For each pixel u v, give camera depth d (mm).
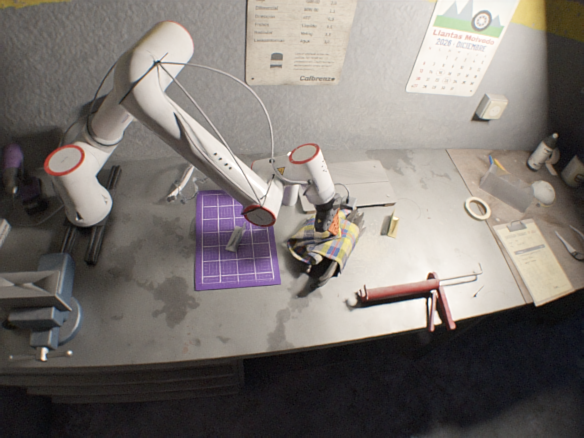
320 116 1211
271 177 848
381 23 949
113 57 893
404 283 1036
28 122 987
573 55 1093
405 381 1712
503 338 1895
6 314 764
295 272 1021
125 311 891
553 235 1225
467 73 1131
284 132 1245
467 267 1093
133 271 963
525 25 981
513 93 1234
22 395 1208
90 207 961
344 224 1060
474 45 1037
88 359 801
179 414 1509
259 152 1305
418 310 987
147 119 650
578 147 1588
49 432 1348
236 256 1027
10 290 676
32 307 715
